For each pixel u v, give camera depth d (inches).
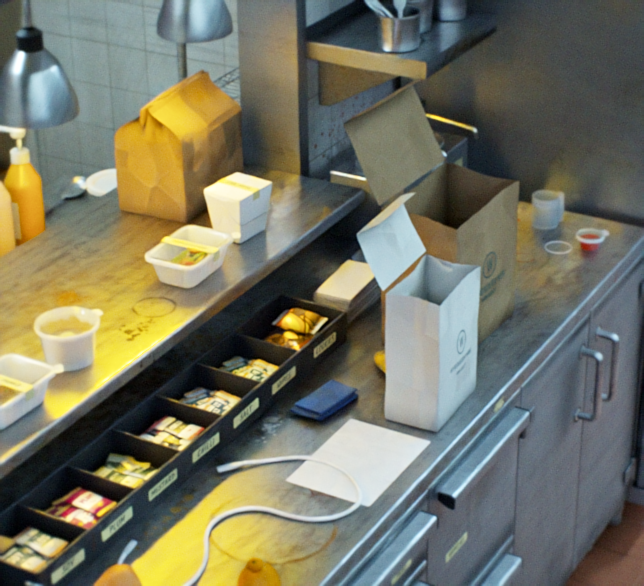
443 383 123.70
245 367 131.32
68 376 121.39
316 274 148.09
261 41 148.59
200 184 144.38
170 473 117.54
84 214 145.74
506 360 134.25
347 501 117.42
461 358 125.49
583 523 156.94
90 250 139.46
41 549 110.24
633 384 161.03
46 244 140.64
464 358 126.12
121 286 133.64
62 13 221.47
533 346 136.19
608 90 152.53
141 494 114.83
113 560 111.85
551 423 142.19
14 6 223.95
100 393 120.07
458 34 148.62
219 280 134.24
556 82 154.89
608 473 160.46
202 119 143.97
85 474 116.48
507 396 131.25
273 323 136.21
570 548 155.24
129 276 135.15
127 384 132.03
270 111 151.22
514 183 134.76
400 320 122.51
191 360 135.07
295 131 150.73
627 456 164.83
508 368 133.15
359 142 130.78
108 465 119.70
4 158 236.44
